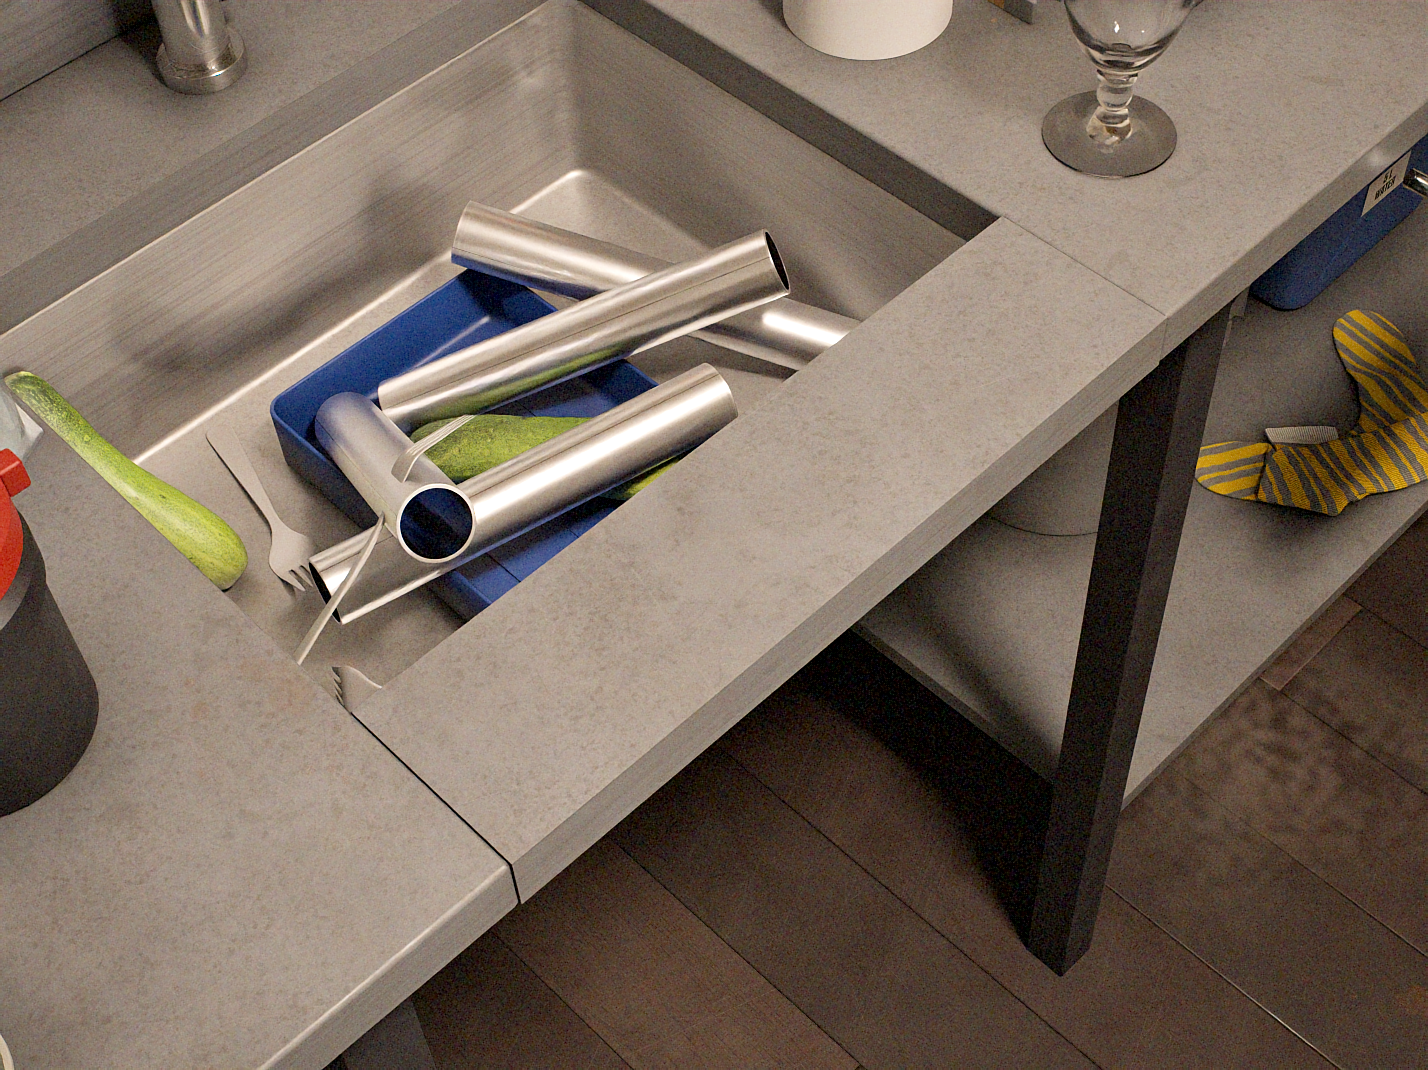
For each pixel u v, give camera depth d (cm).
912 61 116.2
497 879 84.4
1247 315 196.5
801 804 189.9
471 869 84.5
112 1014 81.0
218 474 122.5
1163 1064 172.3
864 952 180.1
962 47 116.8
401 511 98.1
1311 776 189.4
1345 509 181.0
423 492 109.1
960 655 172.9
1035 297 103.9
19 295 109.9
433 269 132.8
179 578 94.8
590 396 124.7
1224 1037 173.6
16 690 82.5
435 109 125.2
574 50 130.1
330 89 117.9
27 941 83.2
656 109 127.4
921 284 104.9
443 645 91.8
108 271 113.6
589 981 179.4
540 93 131.4
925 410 99.4
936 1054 173.8
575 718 89.0
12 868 85.4
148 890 84.5
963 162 110.6
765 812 189.5
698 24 119.2
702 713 89.6
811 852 186.6
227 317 122.3
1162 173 109.4
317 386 121.6
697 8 120.2
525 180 135.2
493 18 124.4
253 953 82.4
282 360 127.7
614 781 87.1
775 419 99.5
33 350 112.8
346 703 108.1
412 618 115.0
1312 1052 172.3
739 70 118.1
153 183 112.4
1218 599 175.4
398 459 102.3
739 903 183.7
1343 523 180.1
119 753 88.8
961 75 115.3
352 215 125.2
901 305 104.0
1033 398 99.6
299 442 117.7
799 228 123.2
